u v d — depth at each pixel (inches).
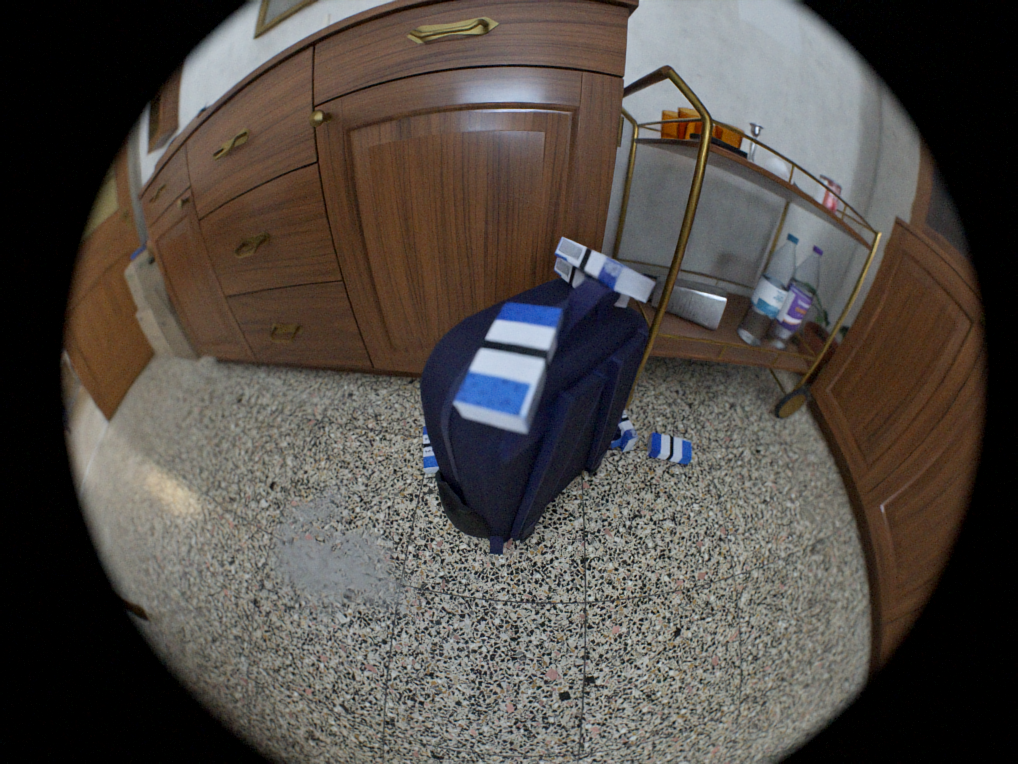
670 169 25.40
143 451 14.74
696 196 13.42
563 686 10.93
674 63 15.39
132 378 22.31
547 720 8.86
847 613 7.72
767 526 18.04
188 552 10.43
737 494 20.87
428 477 22.15
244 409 24.63
